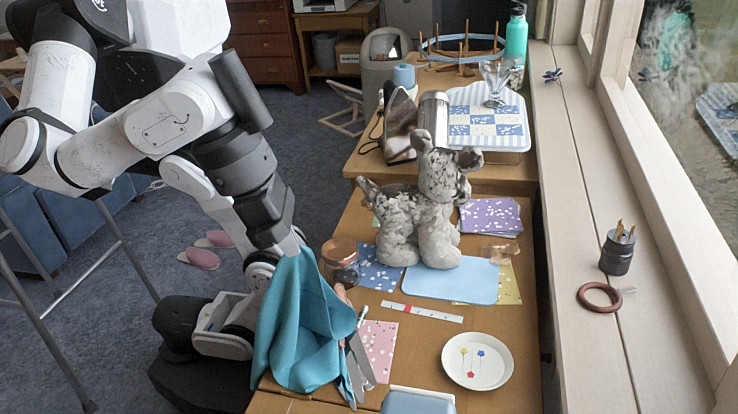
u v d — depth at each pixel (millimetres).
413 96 1622
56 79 675
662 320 691
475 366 748
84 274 1573
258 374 783
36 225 2061
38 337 1935
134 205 2747
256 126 560
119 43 789
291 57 3842
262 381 765
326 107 3741
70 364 1803
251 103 547
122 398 1655
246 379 1476
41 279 2232
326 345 770
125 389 1686
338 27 3613
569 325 699
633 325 688
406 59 2042
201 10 936
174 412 1592
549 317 1374
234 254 2282
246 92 540
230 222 1188
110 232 2535
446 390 722
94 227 2349
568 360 649
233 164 564
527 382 721
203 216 2585
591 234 867
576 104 1348
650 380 612
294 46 3816
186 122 518
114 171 604
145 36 851
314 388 735
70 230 2212
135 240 2452
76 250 2424
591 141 1159
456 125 1270
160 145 537
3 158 601
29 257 1953
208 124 522
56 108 661
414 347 795
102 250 2404
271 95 4081
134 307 2035
